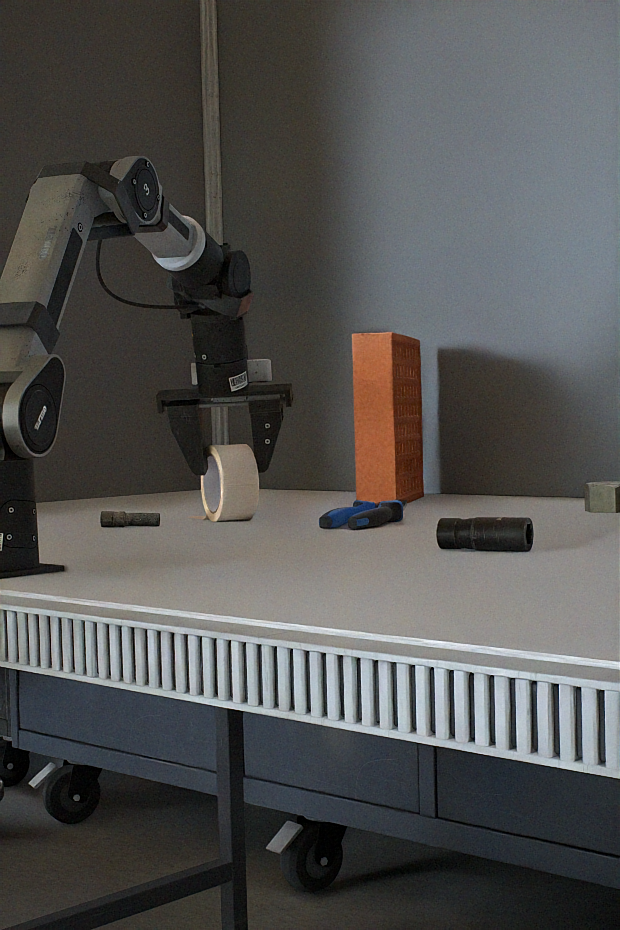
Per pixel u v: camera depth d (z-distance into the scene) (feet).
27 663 3.201
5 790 11.816
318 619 2.805
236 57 7.439
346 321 6.993
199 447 5.292
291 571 3.645
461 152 6.466
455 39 6.460
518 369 6.305
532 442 6.272
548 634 2.546
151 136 7.293
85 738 10.326
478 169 6.405
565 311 6.124
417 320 6.686
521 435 6.310
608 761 2.160
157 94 7.320
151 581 3.511
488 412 6.428
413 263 6.687
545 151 6.156
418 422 6.419
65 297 4.001
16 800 11.499
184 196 7.456
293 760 8.924
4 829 10.695
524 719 2.264
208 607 3.019
